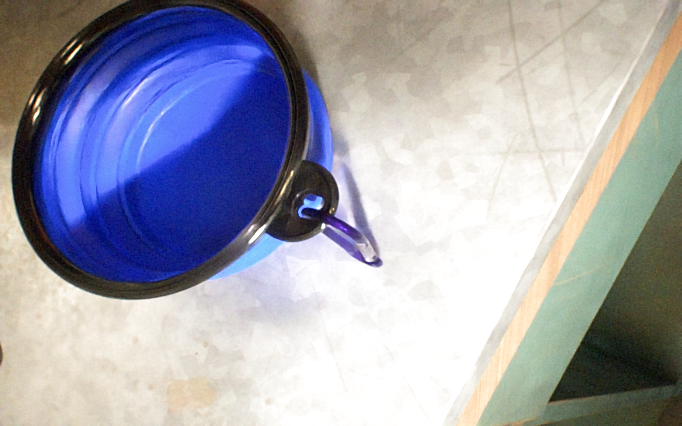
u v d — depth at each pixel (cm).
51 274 38.3
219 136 34.8
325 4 33.8
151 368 34.6
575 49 28.5
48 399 37.0
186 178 35.2
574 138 28.0
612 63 27.8
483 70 30.0
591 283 43.5
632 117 29.9
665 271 97.5
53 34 41.3
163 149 36.1
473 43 30.4
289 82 27.7
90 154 35.4
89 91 34.5
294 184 27.5
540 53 29.1
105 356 35.9
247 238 27.2
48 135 34.0
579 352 90.9
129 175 36.2
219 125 34.9
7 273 39.7
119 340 35.7
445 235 29.5
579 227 30.8
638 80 28.3
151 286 28.8
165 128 36.3
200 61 34.7
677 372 94.9
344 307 30.9
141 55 33.9
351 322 30.6
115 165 35.9
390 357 29.6
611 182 38.6
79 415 36.0
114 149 36.0
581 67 28.3
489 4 30.4
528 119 28.8
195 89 35.9
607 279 45.5
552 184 28.0
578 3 28.8
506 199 28.7
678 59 38.2
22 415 37.6
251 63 33.6
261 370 32.1
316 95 30.5
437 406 28.5
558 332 42.8
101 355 36.0
